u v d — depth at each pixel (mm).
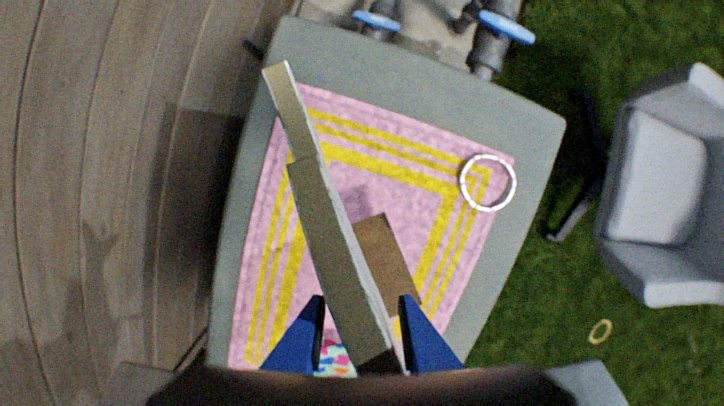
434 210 382
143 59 391
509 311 1240
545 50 1022
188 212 736
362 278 104
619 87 1065
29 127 220
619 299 1296
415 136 362
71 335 348
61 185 297
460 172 373
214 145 778
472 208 384
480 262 405
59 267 315
